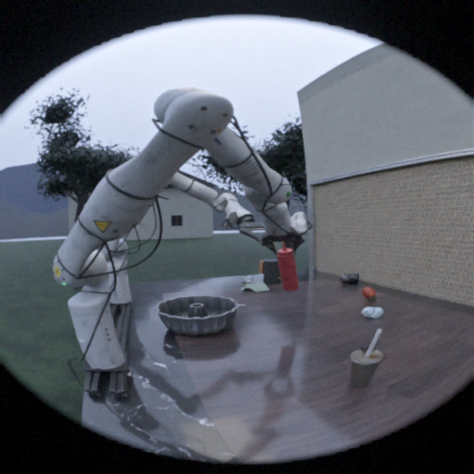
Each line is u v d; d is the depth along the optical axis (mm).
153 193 394
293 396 435
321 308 1044
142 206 402
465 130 856
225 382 506
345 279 1455
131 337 752
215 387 482
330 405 384
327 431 291
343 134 1748
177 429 312
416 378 418
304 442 264
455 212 913
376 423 283
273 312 1024
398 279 1249
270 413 376
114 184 357
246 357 638
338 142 1818
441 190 968
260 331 827
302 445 255
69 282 446
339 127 1771
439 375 397
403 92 1129
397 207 1236
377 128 1436
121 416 327
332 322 872
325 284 1481
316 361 592
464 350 475
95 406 342
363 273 1504
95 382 414
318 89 1879
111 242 989
